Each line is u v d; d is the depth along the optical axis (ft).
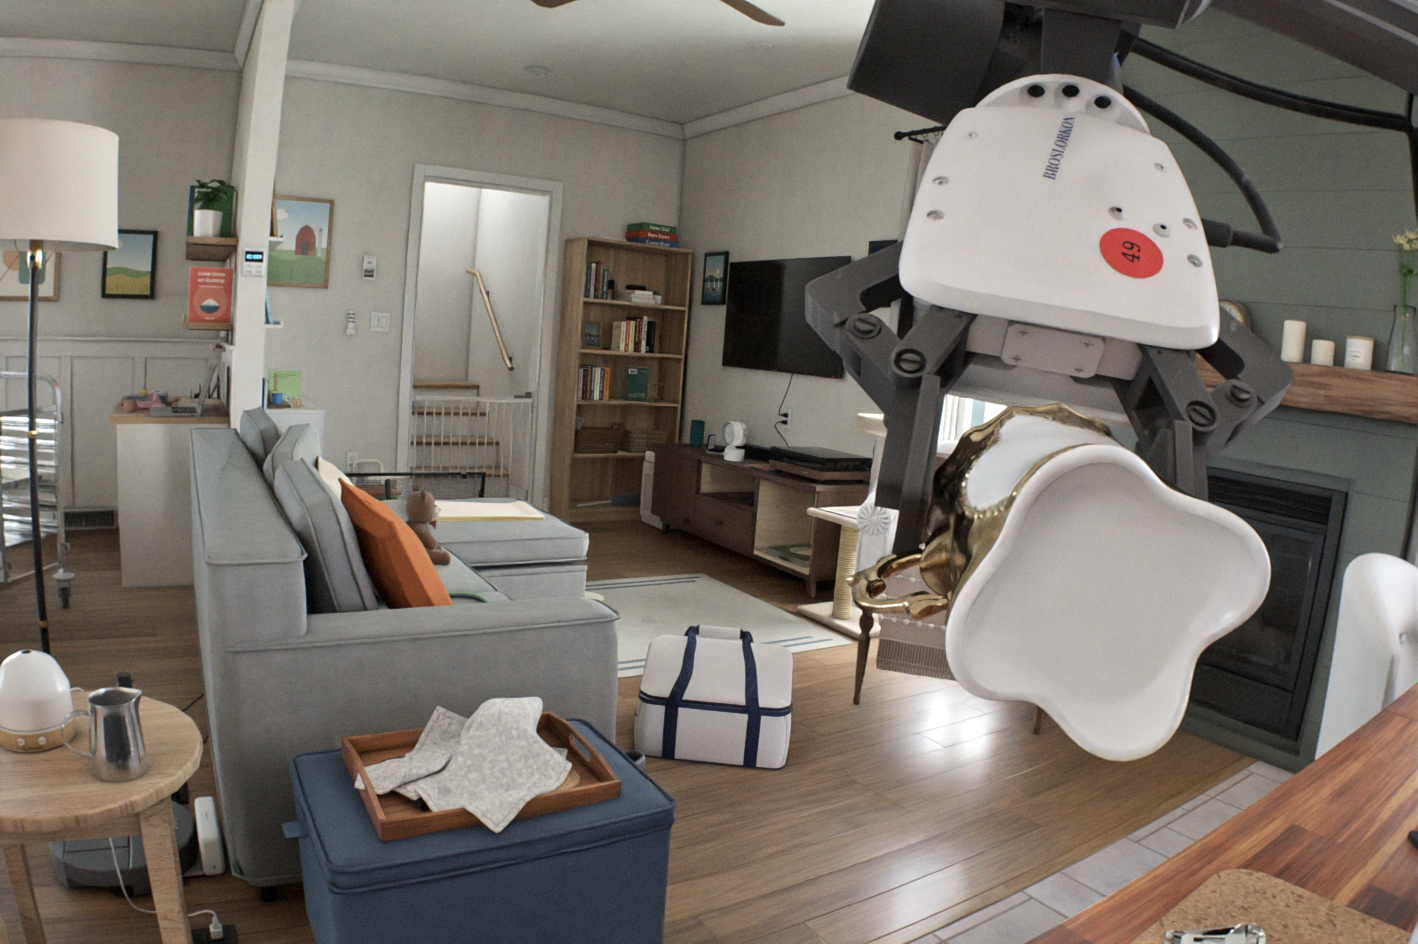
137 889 5.050
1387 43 1.014
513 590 10.845
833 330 0.883
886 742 9.061
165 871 3.533
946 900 6.206
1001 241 0.846
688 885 6.274
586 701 6.302
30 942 3.925
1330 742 3.534
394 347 17.265
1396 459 7.450
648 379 19.449
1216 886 1.286
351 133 16.005
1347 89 7.535
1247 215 8.712
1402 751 1.832
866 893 6.284
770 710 8.210
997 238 0.849
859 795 7.864
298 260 15.886
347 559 5.811
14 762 3.388
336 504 5.783
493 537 10.670
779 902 6.125
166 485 11.681
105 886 4.935
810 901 6.155
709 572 15.689
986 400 0.928
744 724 8.231
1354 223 7.670
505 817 4.478
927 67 1.034
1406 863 1.323
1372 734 1.948
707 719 8.254
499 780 4.879
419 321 22.742
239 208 12.025
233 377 11.542
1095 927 1.216
